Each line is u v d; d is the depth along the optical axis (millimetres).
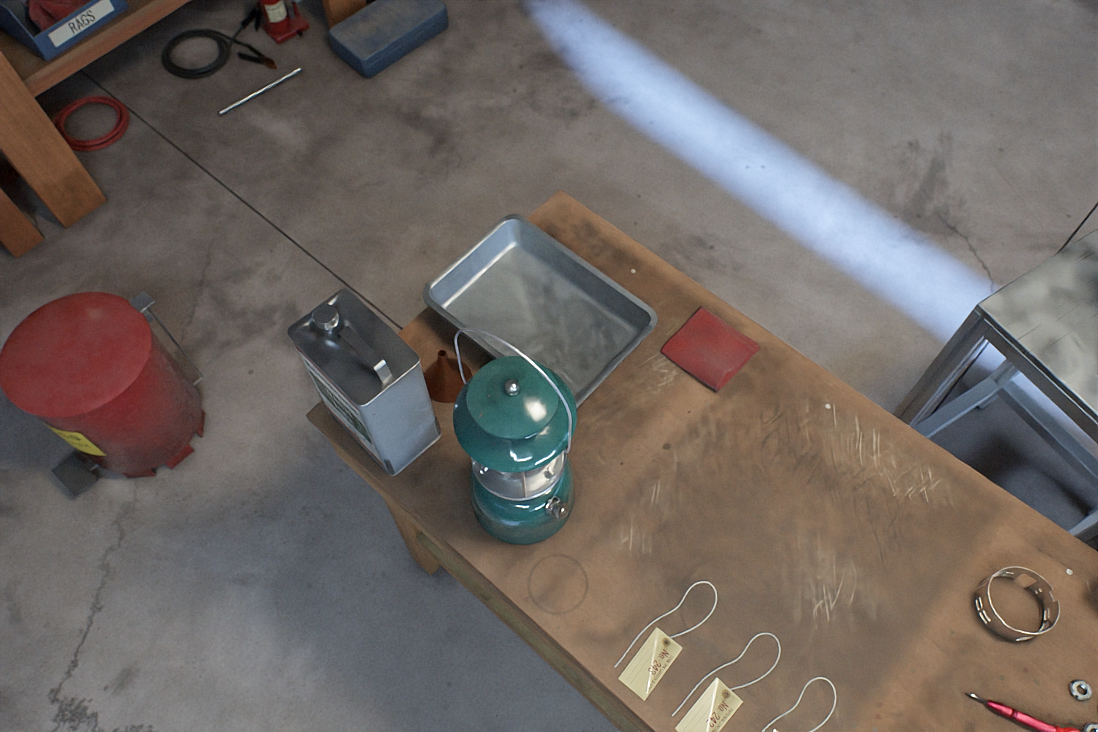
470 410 1058
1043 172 2688
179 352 2409
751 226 2603
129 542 2160
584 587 1296
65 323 1975
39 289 2507
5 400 2343
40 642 2052
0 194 2403
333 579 2113
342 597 2093
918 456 1392
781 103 2831
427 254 2561
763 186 2673
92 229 2605
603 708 1691
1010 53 2922
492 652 2032
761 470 1381
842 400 1439
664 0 3058
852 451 1396
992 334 1488
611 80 2884
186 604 2089
